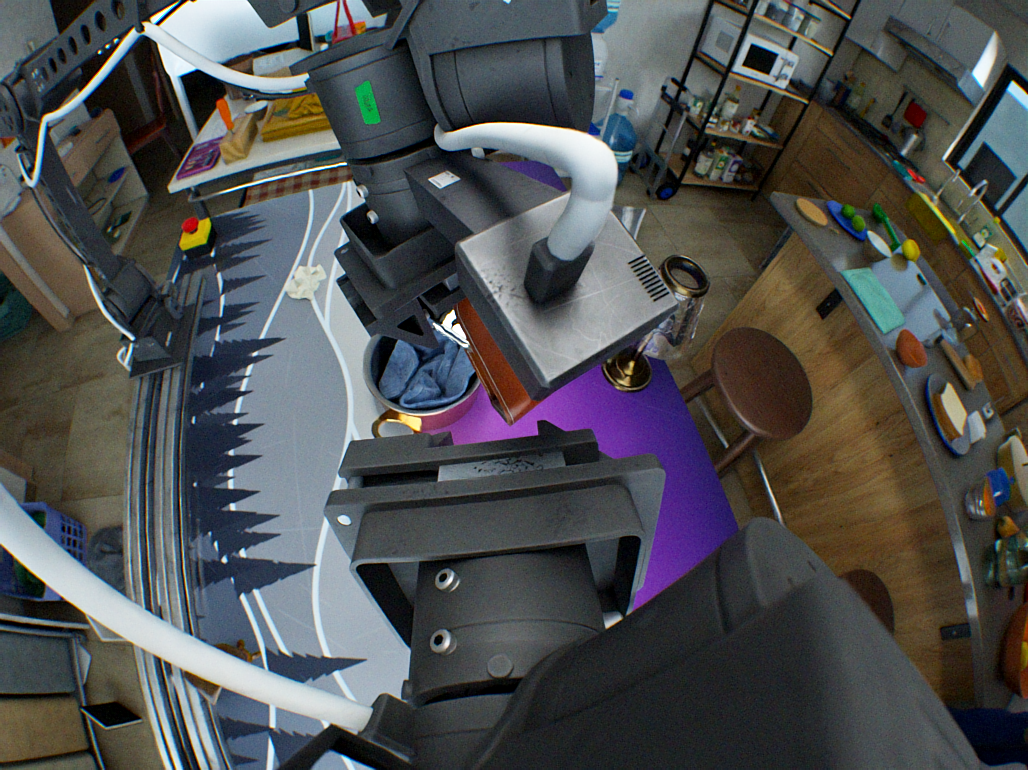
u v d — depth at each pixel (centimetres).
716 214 227.0
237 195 193.2
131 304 44.0
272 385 62.0
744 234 221.7
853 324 86.3
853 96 171.5
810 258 96.3
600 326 9.3
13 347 125.9
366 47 10.6
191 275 67.2
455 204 11.3
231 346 64.4
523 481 11.7
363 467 12.9
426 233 16.7
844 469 94.7
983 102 86.5
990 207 114.8
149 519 47.0
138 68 174.1
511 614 8.7
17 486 86.0
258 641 43.4
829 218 83.9
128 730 66.9
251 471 54.8
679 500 60.6
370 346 57.0
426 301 19.6
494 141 8.5
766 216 238.5
